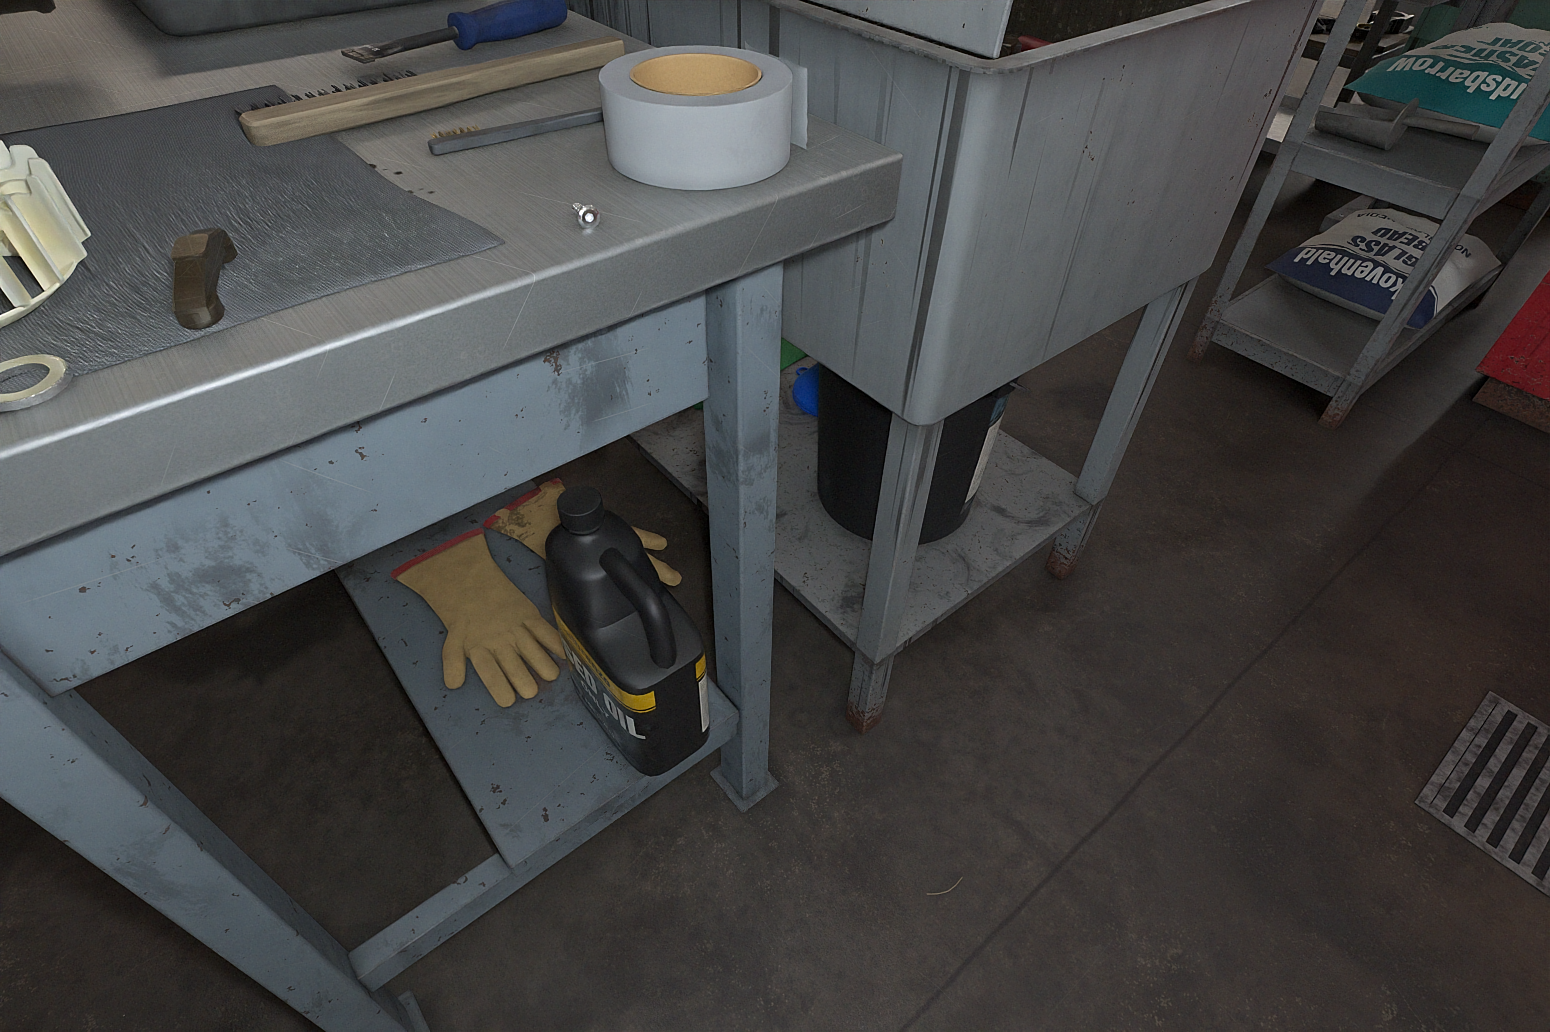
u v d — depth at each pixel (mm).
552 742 954
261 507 470
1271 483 1669
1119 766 1209
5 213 354
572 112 577
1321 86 1540
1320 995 996
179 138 526
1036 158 669
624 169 496
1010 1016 973
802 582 1203
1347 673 1337
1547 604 1452
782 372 1585
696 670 835
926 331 736
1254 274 2303
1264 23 787
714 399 692
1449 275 1874
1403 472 1702
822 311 840
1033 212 711
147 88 594
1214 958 1024
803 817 1144
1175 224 911
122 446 333
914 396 787
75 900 1045
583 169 506
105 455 331
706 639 1359
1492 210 2645
